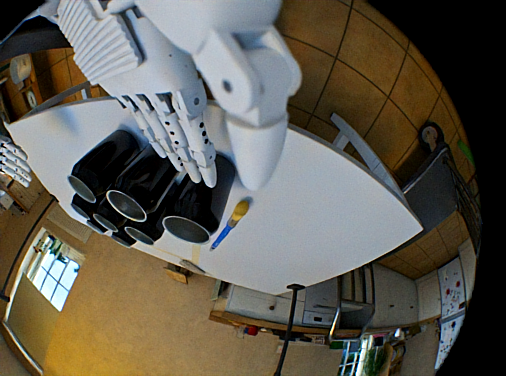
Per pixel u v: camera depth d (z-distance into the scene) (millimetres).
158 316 1322
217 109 154
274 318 902
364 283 757
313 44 270
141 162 163
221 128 174
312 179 186
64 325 1050
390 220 162
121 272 1498
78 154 289
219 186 175
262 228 318
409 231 146
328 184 180
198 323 1330
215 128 176
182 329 1283
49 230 1569
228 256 497
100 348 1034
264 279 592
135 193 152
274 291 714
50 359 753
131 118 188
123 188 148
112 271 1487
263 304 951
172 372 1034
